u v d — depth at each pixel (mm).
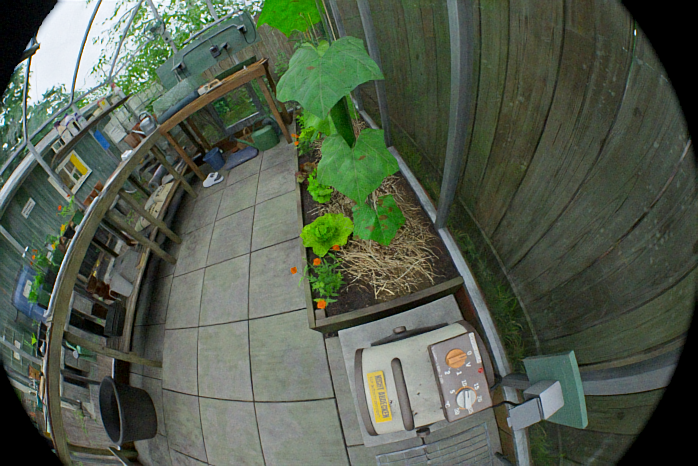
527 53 235
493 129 497
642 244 100
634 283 116
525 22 180
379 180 476
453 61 318
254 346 866
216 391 751
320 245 872
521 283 548
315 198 1019
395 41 792
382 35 880
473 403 219
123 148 2082
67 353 674
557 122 259
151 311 1150
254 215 1397
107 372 869
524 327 521
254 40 1291
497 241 668
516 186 486
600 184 193
